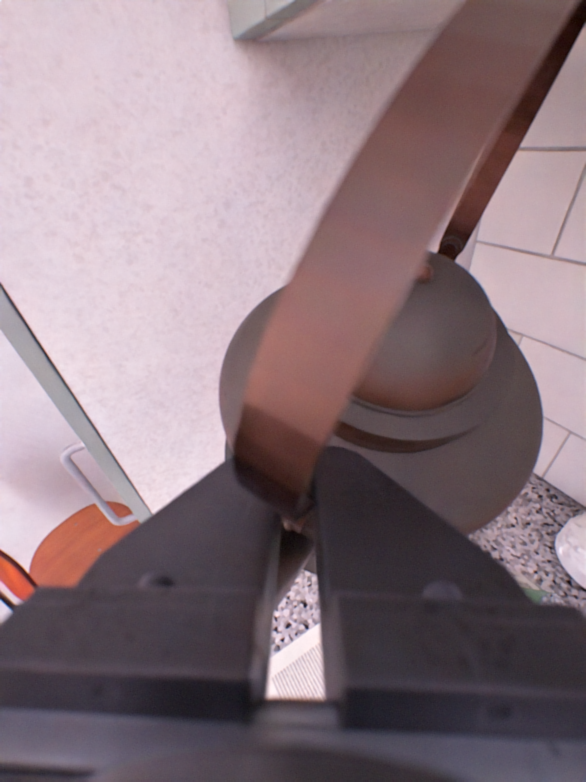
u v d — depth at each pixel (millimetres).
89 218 274
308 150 326
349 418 115
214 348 391
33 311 289
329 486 92
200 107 270
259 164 312
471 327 104
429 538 71
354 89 316
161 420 409
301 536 150
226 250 339
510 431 135
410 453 126
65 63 225
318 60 291
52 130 238
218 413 445
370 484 93
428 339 102
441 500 124
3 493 1010
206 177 298
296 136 314
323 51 289
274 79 283
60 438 1004
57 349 314
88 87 235
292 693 387
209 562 65
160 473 452
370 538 71
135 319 333
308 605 455
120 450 403
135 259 305
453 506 124
